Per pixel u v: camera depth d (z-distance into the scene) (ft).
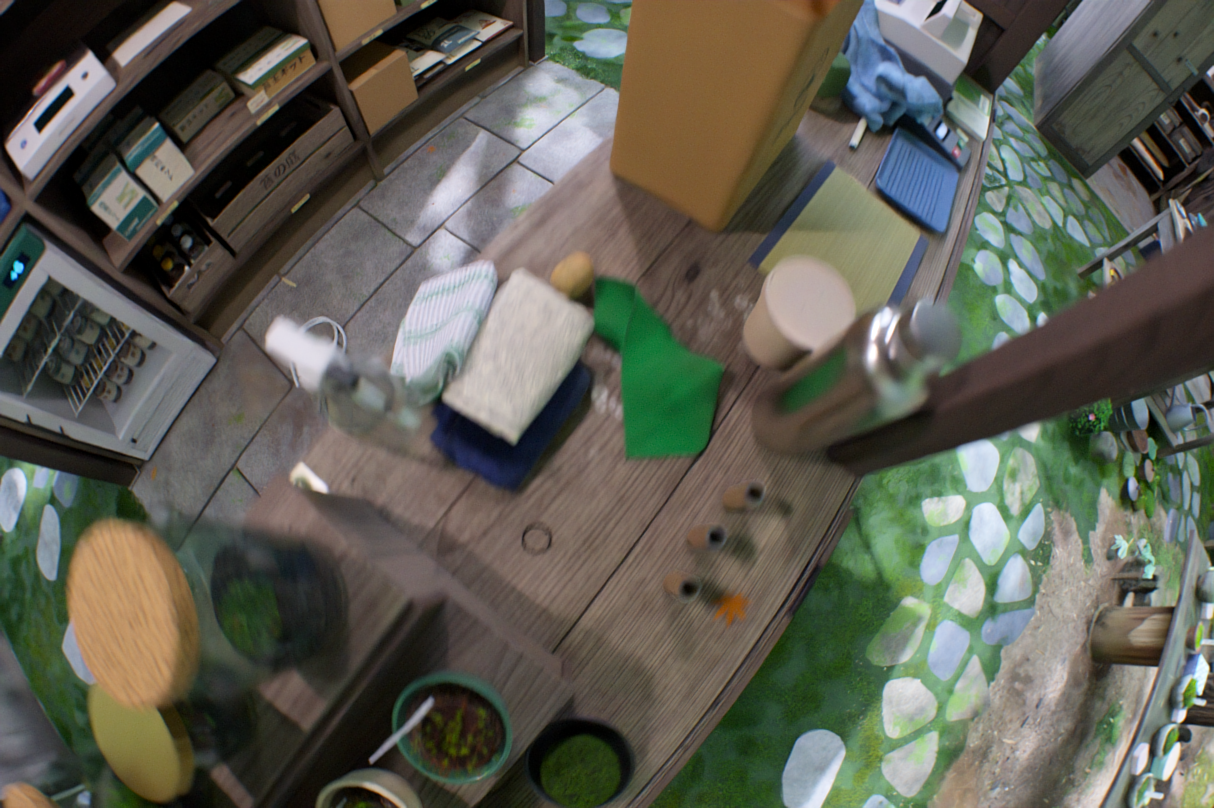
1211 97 4.161
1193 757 3.068
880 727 3.889
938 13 1.779
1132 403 4.886
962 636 4.180
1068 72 5.885
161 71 2.807
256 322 4.511
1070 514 4.668
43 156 1.580
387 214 4.954
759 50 1.103
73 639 3.239
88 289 2.422
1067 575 4.443
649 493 1.638
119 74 1.876
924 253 2.031
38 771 2.001
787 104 1.359
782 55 1.070
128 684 0.396
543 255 1.844
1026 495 4.672
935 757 3.785
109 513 3.765
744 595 1.569
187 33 2.005
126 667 0.402
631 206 1.937
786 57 1.069
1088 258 6.010
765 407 1.582
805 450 1.542
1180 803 2.601
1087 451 4.918
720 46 1.163
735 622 1.542
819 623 4.162
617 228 1.902
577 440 1.667
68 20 1.501
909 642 4.143
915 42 2.000
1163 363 0.499
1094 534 4.625
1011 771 3.706
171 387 3.859
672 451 1.669
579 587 1.540
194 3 2.102
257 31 3.123
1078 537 4.593
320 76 3.680
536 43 5.419
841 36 1.443
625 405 1.687
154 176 2.621
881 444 1.411
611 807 1.335
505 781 1.337
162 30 1.990
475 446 1.528
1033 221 5.999
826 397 1.202
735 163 1.529
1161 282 0.462
